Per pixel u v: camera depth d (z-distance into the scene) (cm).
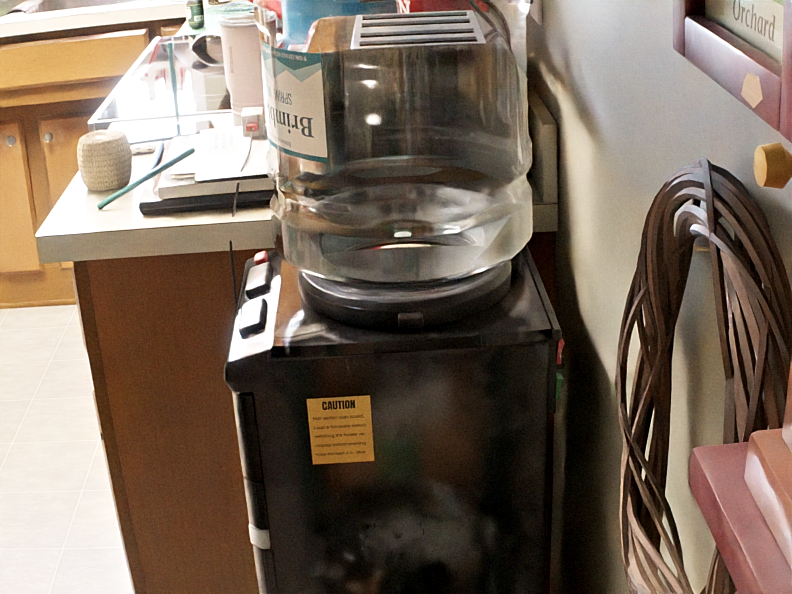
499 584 125.7
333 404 115.5
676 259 80.9
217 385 153.5
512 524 122.5
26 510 248.5
